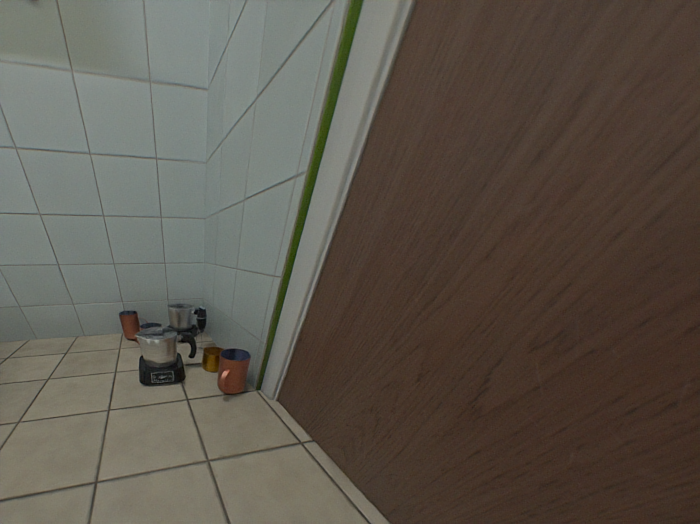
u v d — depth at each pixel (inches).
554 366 6.62
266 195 17.23
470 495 8.93
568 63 5.77
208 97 25.19
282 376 20.82
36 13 20.10
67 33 21.06
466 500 9.07
